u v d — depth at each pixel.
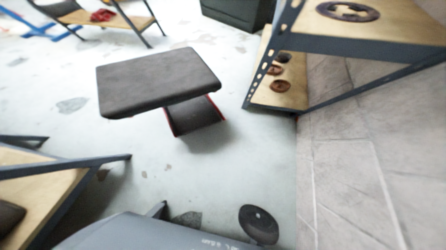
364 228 0.248
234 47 0.990
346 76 0.409
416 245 0.184
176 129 0.527
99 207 0.458
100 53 0.949
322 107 0.478
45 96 0.730
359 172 0.287
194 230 0.311
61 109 0.681
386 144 0.254
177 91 0.262
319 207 0.361
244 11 0.956
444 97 0.200
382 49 0.210
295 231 0.423
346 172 0.315
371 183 0.259
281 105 0.560
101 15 0.859
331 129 0.403
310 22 0.225
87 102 0.707
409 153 0.219
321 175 0.388
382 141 0.262
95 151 0.564
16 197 0.335
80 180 0.375
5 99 0.718
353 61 0.399
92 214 0.447
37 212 0.318
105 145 0.578
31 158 0.387
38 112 0.672
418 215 0.190
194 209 0.455
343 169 0.325
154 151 0.564
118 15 0.916
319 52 0.239
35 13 1.315
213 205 0.461
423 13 0.244
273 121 0.644
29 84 0.780
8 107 0.689
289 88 0.614
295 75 0.662
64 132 0.612
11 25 1.178
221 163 0.537
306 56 0.768
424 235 0.180
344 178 0.316
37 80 0.798
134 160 0.543
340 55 0.237
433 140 0.198
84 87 0.767
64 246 0.218
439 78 0.211
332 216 0.317
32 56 0.929
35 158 0.387
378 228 0.229
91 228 0.254
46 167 0.289
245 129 0.620
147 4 0.834
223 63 0.887
